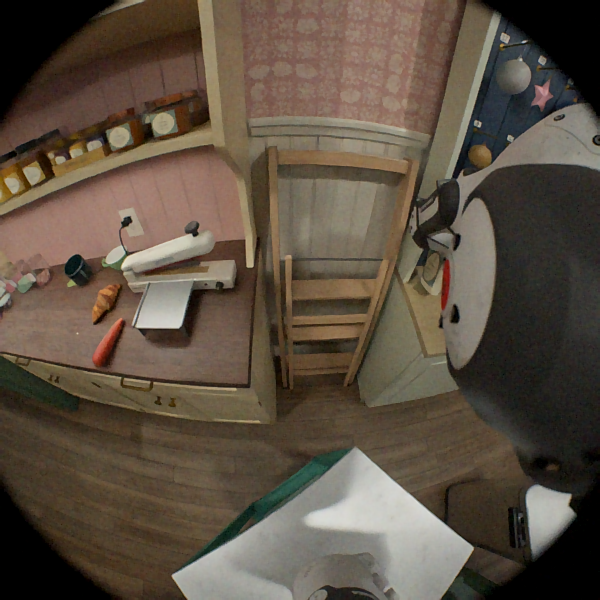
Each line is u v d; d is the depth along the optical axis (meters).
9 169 0.246
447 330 0.078
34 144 0.248
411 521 0.284
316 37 0.305
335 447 1.136
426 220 0.302
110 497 0.789
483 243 0.054
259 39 0.303
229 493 0.945
